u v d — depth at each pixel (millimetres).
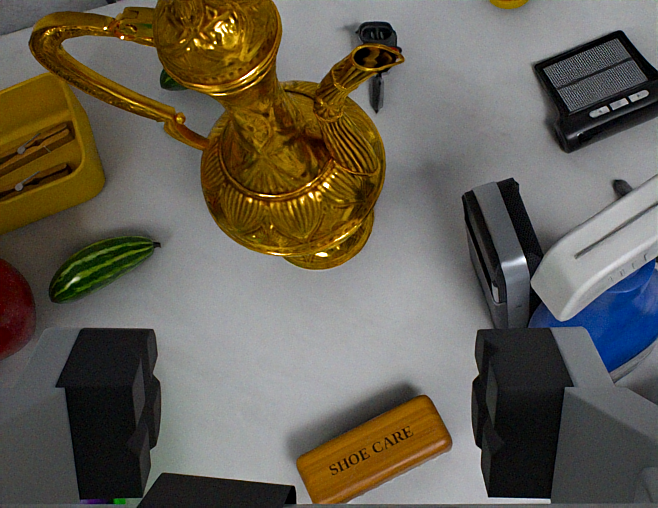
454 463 590
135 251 654
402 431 567
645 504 88
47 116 724
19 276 633
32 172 714
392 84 689
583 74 653
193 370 641
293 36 718
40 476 118
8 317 611
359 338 628
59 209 692
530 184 643
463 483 585
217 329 648
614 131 630
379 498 591
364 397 614
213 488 88
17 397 116
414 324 625
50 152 716
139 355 128
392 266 641
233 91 439
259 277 656
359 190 547
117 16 445
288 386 626
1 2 805
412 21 704
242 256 663
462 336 616
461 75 681
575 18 680
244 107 470
